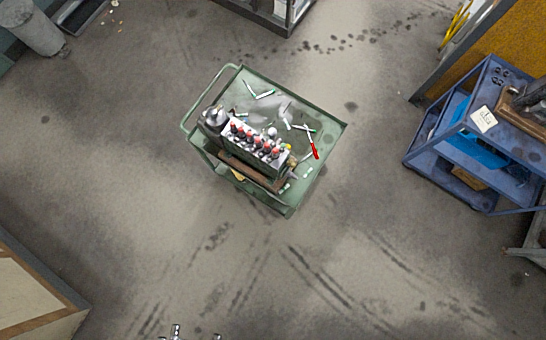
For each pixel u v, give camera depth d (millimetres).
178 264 1946
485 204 1927
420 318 1862
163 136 2170
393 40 2390
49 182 2076
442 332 1837
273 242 1989
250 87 1427
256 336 1836
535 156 1309
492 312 1866
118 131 2178
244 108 1400
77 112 2217
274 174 1178
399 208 2047
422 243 1987
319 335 1839
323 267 1949
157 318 1856
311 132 1372
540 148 1319
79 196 2053
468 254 1965
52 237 1976
